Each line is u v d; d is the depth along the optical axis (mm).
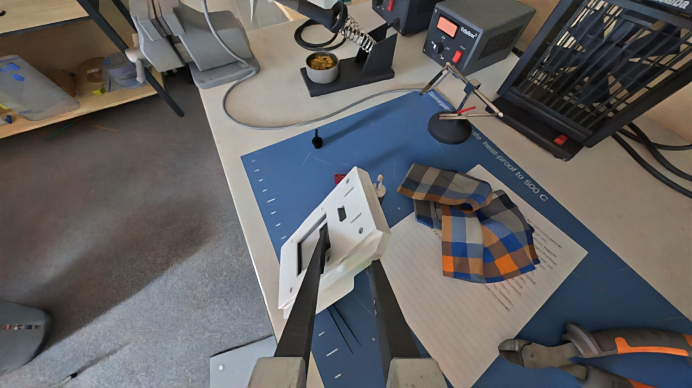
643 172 327
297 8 307
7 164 1448
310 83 404
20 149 1509
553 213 294
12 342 862
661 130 367
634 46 259
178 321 1016
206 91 419
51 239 1205
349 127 370
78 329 1003
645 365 216
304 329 91
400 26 488
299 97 410
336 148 348
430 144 352
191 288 1083
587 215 294
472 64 403
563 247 271
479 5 386
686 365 216
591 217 293
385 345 92
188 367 935
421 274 256
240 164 336
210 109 395
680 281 255
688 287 252
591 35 280
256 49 486
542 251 268
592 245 273
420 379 72
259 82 431
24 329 911
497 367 216
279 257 267
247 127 369
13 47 1426
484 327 231
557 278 253
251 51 458
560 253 267
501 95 368
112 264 1140
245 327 1003
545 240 275
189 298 1062
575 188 314
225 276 1109
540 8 461
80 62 1617
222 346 970
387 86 424
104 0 1447
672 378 211
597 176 324
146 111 1684
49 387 906
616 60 271
